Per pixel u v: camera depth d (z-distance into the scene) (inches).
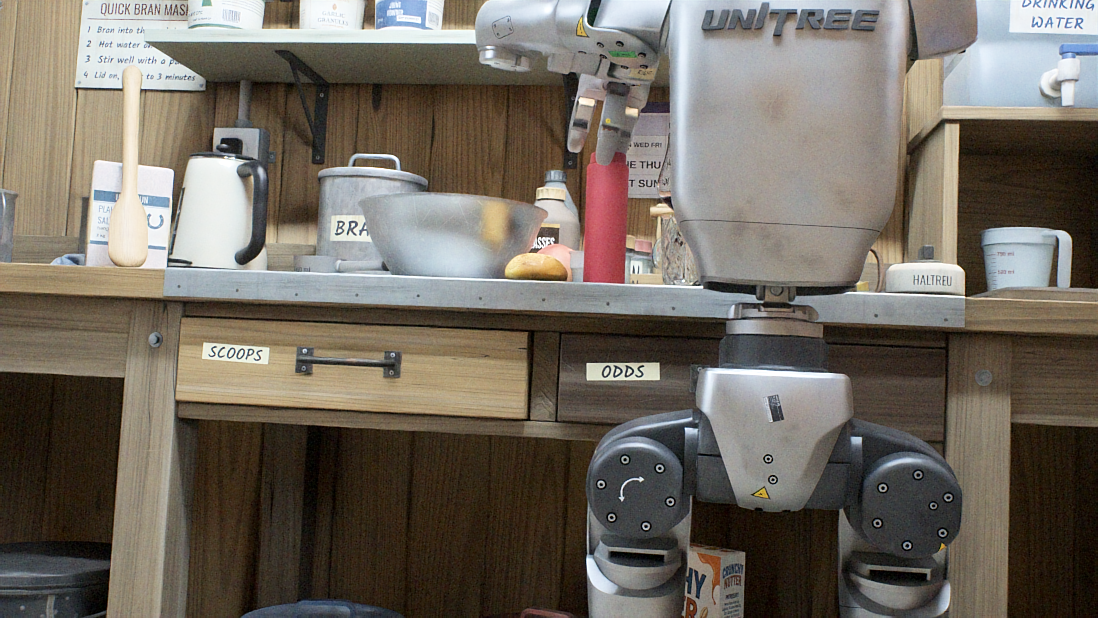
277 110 75.49
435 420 49.70
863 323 46.08
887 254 69.17
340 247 65.36
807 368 35.38
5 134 78.25
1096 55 56.44
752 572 68.72
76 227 76.81
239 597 73.04
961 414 46.35
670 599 36.86
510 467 71.29
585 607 69.94
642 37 37.69
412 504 72.00
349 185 65.53
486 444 71.64
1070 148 64.34
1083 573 66.11
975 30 37.12
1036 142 63.20
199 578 73.54
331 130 74.84
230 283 49.94
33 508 75.55
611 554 38.07
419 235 51.08
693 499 69.58
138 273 50.66
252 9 68.65
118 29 77.35
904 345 47.22
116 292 50.73
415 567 71.63
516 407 48.62
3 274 51.57
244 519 73.43
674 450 36.57
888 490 34.70
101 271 50.92
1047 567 66.41
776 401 34.70
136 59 76.97
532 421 49.12
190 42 66.68
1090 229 65.90
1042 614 66.23
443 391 49.12
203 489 74.01
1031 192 66.54
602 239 50.98
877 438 35.57
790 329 35.44
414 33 64.66
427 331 49.45
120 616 50.63
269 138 75.10
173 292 50.28
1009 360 46.27
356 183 65.45
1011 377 46.25
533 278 49.43
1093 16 58.84
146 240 54.53
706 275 35.54
